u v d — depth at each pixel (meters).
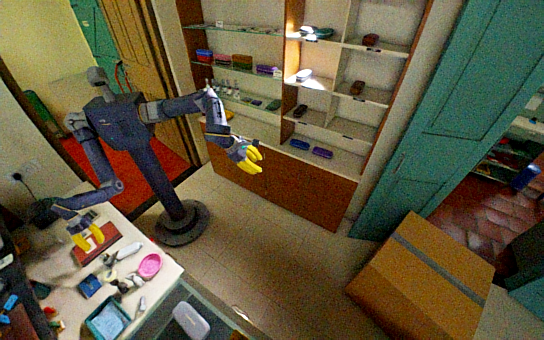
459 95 0.871
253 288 1.544
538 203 2.211
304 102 1.508
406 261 1.143
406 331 1.116
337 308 1.447
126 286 0.847
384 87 1.157
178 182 2.385
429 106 0.932
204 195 2.247
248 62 1.361
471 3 0.642
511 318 1.325
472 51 0.750
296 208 1.924
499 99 0.839
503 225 1.984
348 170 1.386
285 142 1.622
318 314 1.417
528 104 2.022
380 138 1.366
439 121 0.975
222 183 2.394
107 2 1.708
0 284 0.589
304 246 1.823
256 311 1.424
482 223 2.010
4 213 0.966
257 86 1.650
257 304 1.459
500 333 1.258
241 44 1.489
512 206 2.184
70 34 2.698
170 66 1.767
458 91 0.861
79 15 2.525
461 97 0.875
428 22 0.883
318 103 1.452
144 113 1.091
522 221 2.016
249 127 1.785
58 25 2.521
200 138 2.399
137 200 2.159
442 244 1.222
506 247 1.789
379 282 1.133
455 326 0.882
